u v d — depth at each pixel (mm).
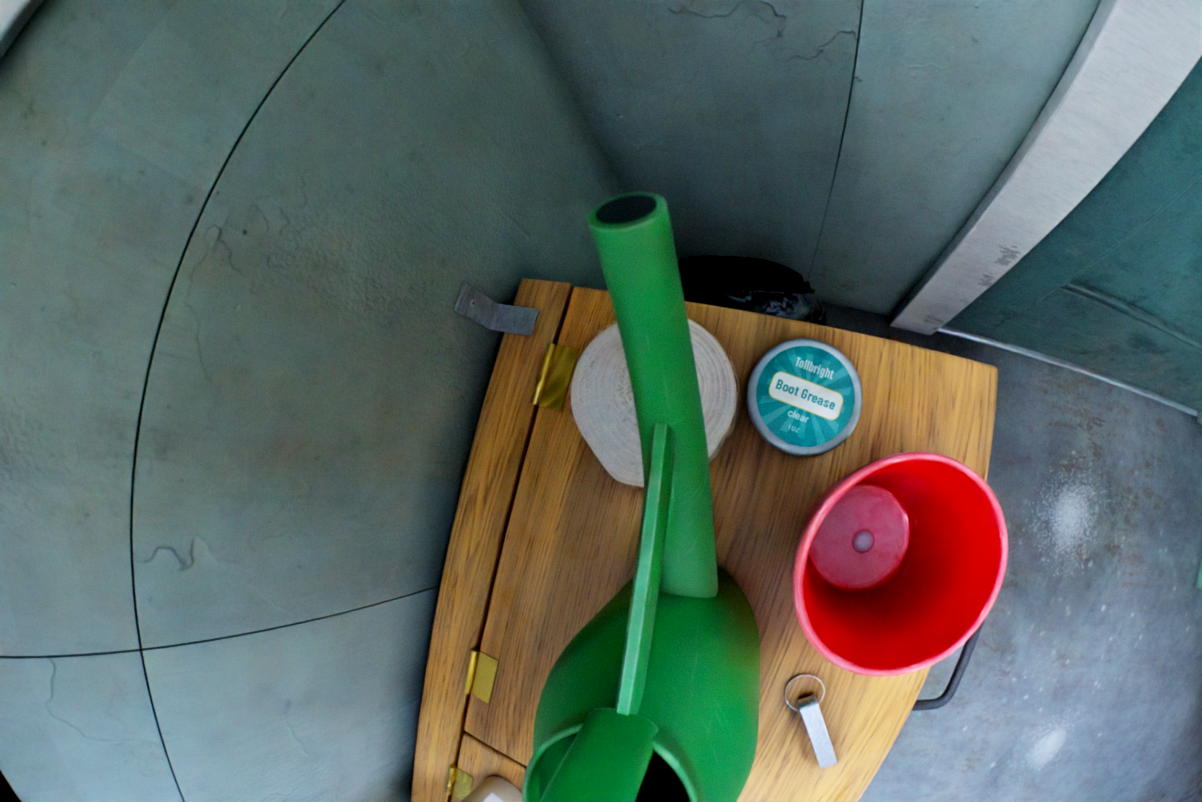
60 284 59
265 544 175
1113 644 310
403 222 236
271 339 169
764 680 222
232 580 152
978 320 524
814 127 320
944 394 222
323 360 204
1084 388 468
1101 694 283
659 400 134
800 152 361
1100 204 195
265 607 172
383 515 267
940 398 222
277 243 160
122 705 66
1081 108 126
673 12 241
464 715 286
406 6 170
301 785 168
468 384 337
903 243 436
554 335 326
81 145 50
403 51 185
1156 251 182
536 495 302
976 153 249
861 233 455
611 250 96
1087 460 443
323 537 216
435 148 240
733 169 428
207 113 100
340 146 175
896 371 237
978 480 132
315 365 199
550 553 289
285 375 181
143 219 90
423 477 304
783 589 233
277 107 132
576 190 428
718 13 231
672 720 114
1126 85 80
